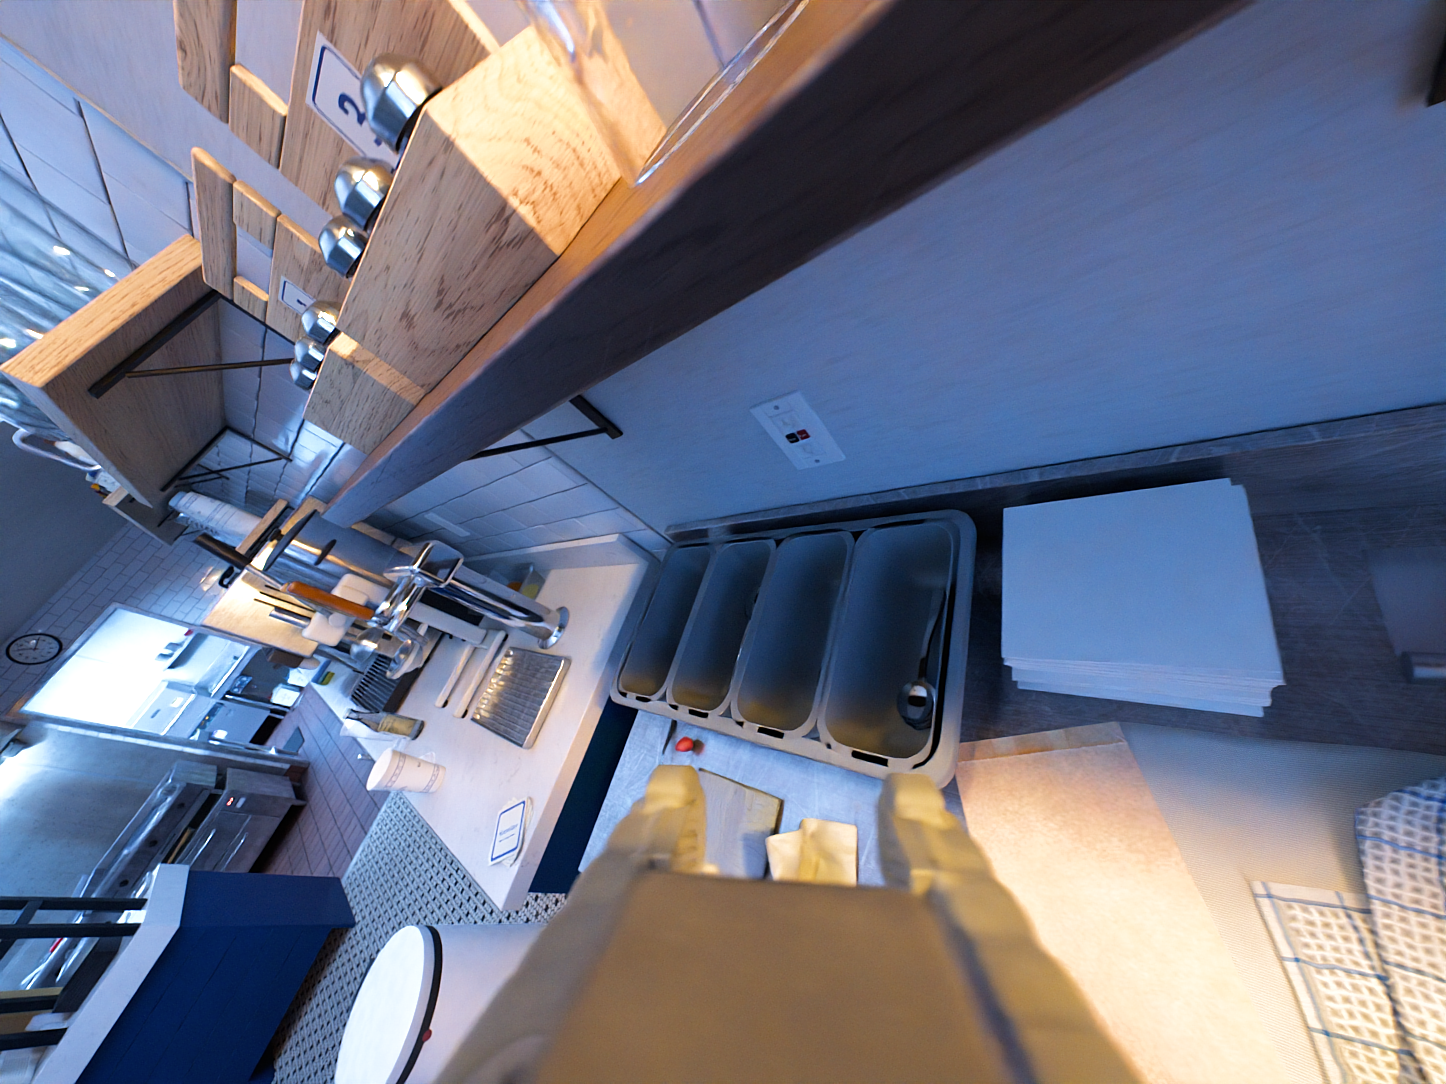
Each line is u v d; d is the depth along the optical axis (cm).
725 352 46.9
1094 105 24.5
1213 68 22.3
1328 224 25.8
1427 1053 25.1
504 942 131.0
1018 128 7.1
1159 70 22.9
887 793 13.1
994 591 53.2
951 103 7.1
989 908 9.1
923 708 49.4
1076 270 31.4
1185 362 34.4
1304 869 31.0
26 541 275.3
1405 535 36.0
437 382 32.0
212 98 25.0
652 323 12.6
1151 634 34.9
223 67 23.5
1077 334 35.0
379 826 317.2
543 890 81.8
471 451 23.4
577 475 80.6
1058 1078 5.9
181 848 384.3
